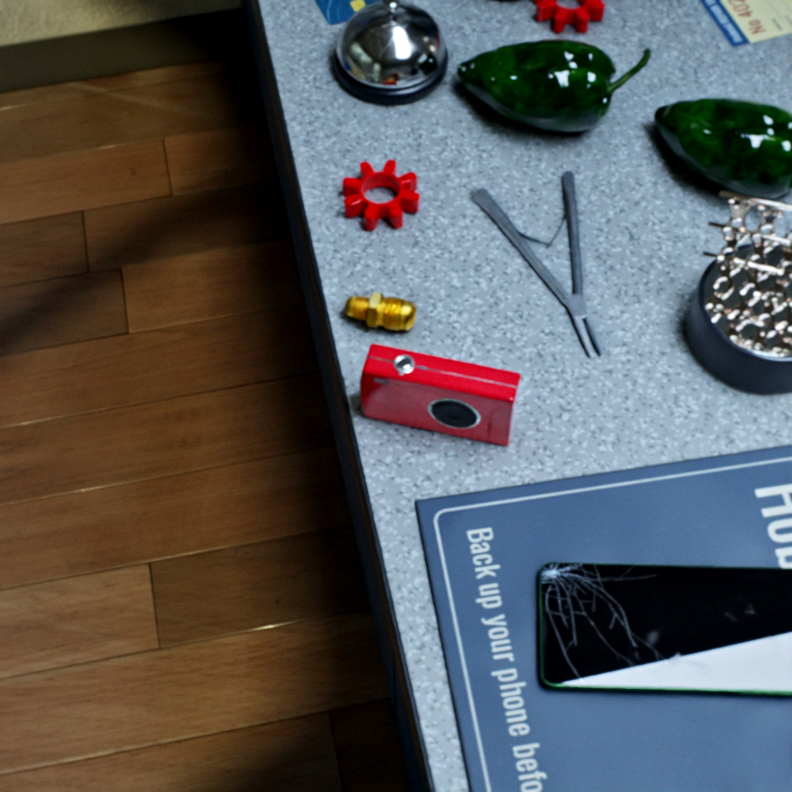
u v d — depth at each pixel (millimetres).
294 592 1803
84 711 1718
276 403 1959
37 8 2163
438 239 939
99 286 2073
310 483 1889
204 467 1904
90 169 2198
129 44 2261
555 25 1038
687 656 764
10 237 2126
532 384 876
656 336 895
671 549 810
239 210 2149
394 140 988
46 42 2221
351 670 1744
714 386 874
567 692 763
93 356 2005
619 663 763
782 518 820
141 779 1672
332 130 994
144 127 2246
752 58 1030
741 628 772
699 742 747
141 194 2169
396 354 824
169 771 1677
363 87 999
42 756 1687
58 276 2084
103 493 1884
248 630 1775
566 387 875
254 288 2068
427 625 789
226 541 1843
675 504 826
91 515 1866
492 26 1050
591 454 848
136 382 1980
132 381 1981
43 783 1669
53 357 2004
